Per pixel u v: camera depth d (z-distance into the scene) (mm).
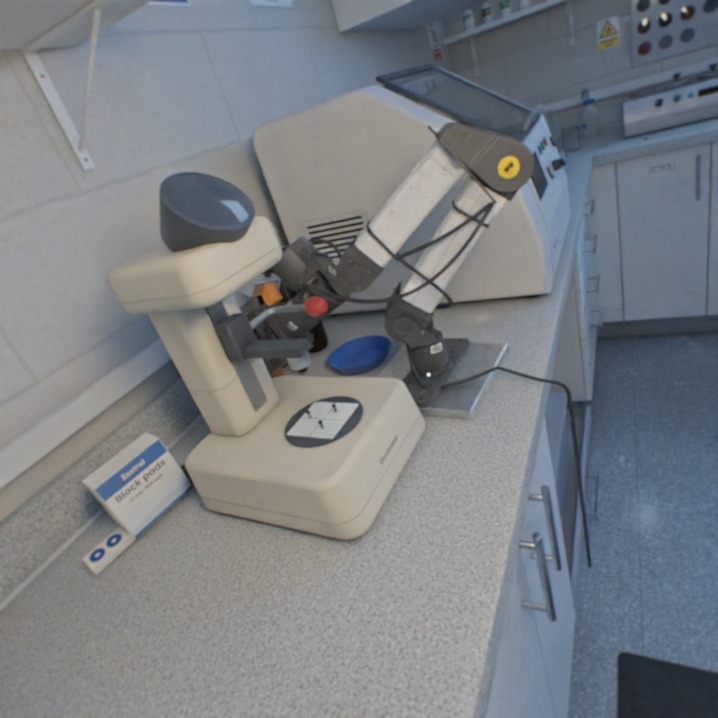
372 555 555
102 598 620
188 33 1010
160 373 919
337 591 527
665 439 1755
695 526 1435
